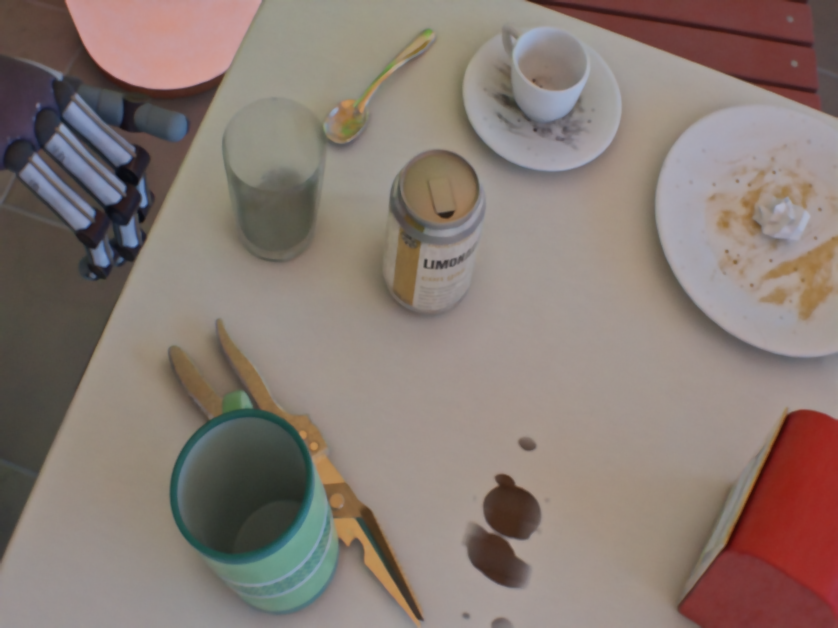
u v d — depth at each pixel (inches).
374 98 41.05
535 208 39.77
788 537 30.02
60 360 68.17
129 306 37.12
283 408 36.18
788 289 38.85
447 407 36.63
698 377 37.73
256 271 37.98
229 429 31.51
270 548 29.46
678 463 36.48
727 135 40.77
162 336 36.80
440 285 36.02
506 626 34.01
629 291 38.79
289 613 33.65
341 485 34.85
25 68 26.92
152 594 33.51
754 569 30.36
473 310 38.05
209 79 75.51
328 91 41.02
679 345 38.14
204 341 36.85
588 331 38.08
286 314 37.46
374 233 38.89
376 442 35.98
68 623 32.93
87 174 27.18
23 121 26.27
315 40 41.87
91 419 35.50
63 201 26.85
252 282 37.81
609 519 35.57
